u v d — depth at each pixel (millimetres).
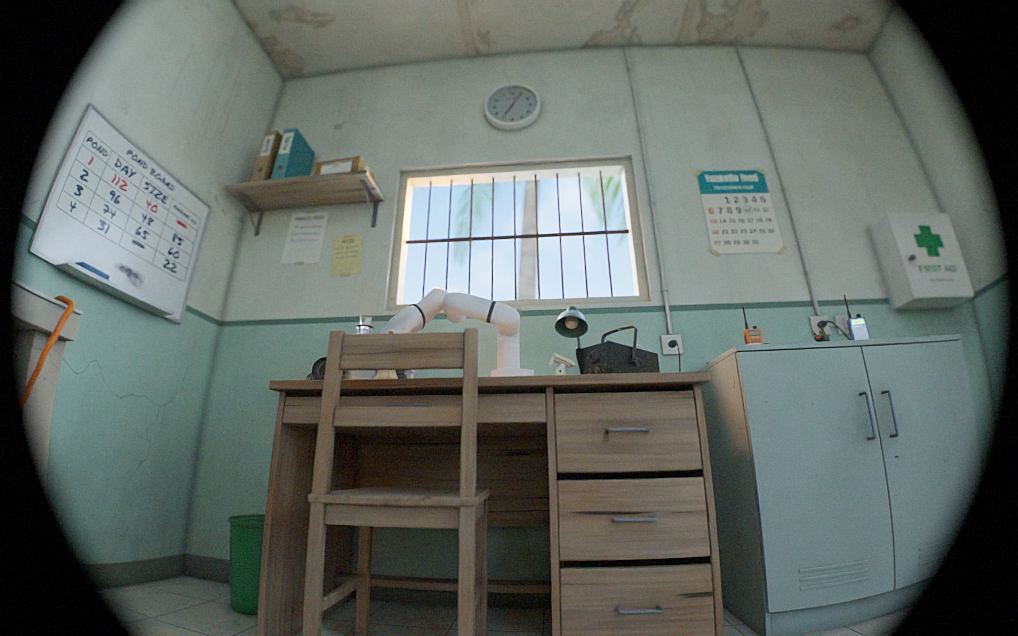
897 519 1122
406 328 1473
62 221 1201
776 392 1289
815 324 1758
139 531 1454
